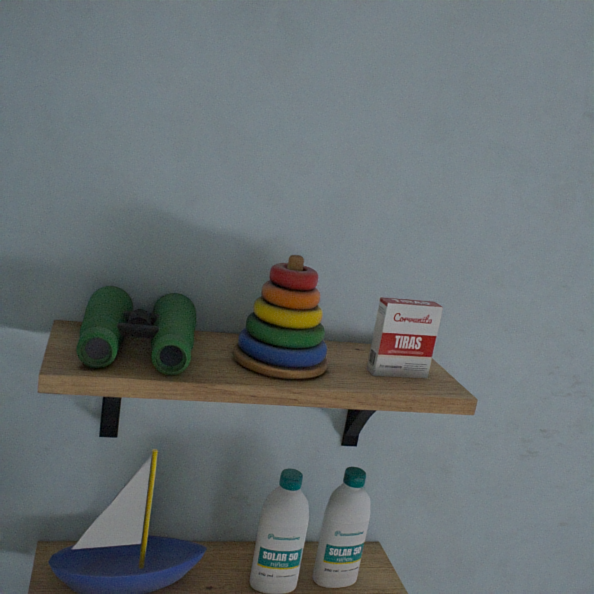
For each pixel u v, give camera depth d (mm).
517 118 969
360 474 957
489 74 943
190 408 985
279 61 878
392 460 1083
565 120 986
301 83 892
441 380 914
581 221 1037
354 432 1041
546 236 1031
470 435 1101
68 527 995
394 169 951
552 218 1025
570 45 956
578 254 1051
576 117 988
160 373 792
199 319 951
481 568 1183
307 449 1044
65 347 821
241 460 1025
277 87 887
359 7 881
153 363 780
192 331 832
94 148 860
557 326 1079
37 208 865
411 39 907
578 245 1047
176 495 1018
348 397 829
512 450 1127
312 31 877
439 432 1087
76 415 951
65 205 871
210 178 901
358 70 903
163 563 949
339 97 907
